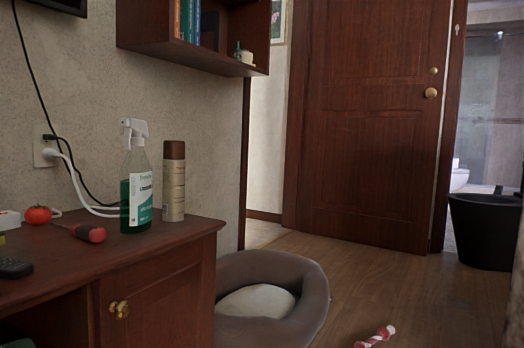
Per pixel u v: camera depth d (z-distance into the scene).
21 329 0.785
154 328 0.790
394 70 2.239
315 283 1.462
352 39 2.351
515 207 1.920
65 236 0.778
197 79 1.476
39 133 0.937
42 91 0.938
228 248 1.814
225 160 1.711
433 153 2.164
